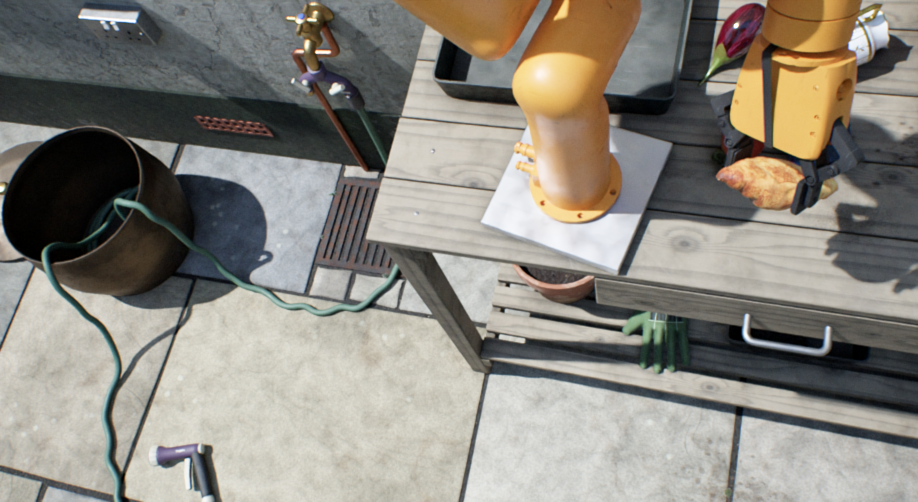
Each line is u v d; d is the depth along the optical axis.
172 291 2.198
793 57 0.711
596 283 1.107
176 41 1.818
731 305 1.066
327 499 1.906
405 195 1.171
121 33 1.761
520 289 1.814
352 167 2.224
